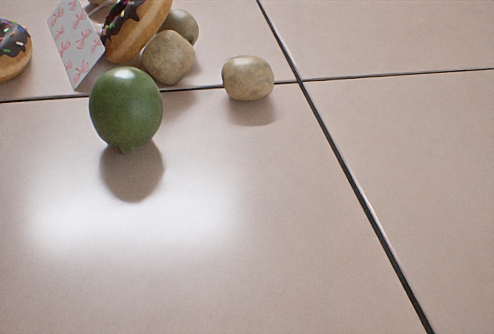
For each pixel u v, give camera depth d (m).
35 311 0.387
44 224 0.449
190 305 0.396
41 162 0.507
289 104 0.594
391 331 0.386
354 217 0.469
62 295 0.398
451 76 0.650
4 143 0.525
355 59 0.671
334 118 0.576
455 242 0.451
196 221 0.458
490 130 0.571
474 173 0.518
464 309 0.402
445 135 0.561
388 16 0.764
